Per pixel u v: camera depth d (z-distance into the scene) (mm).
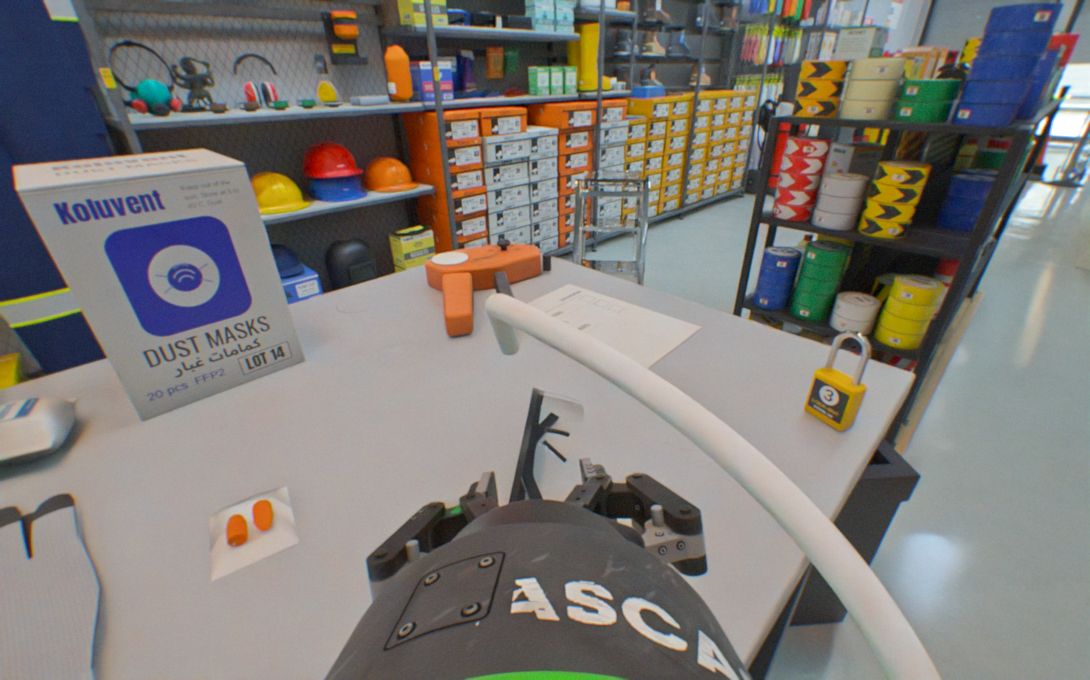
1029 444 1630
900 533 1324
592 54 2980
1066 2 7304
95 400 463
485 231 2702
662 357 520
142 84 1597
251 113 1795
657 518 199
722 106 4038
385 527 330
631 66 3232
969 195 1366
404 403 454
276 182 2008
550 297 661
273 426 426
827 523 56
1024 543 1292
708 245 3517
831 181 1399
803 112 1385
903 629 52
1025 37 1043
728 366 505
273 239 2310
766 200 4709
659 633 79
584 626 75
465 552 103
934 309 1370
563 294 670
